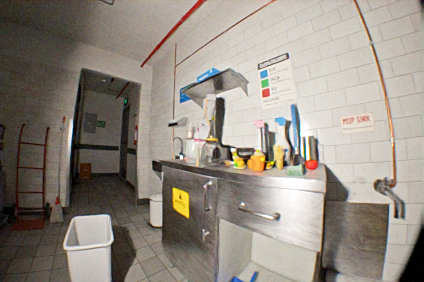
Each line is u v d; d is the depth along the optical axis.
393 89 0.413
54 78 1.781
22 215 1.246
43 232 1.126
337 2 0.647
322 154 0.694
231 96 1.348
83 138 4.034
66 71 1.911
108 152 4.518
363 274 0.376
